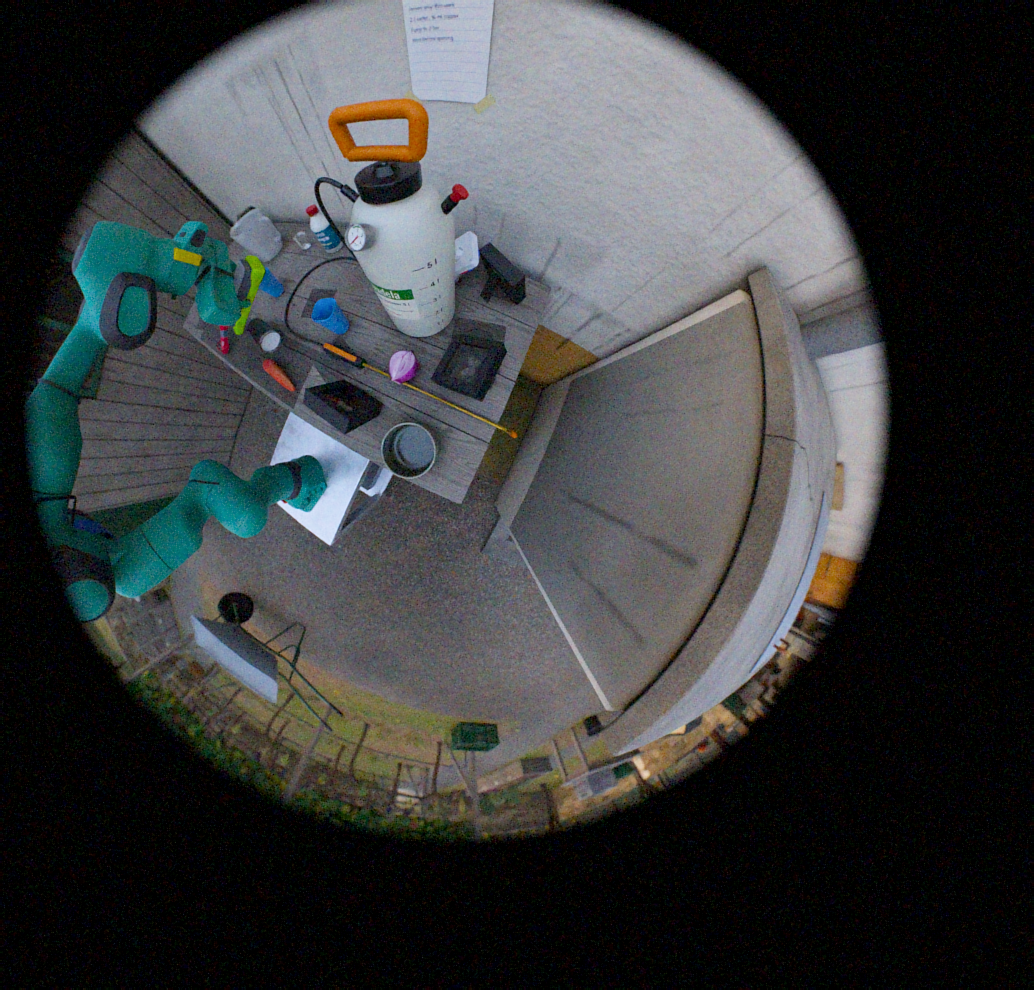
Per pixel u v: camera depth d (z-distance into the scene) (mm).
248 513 280
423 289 313
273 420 1327
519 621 1185
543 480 809
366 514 1272
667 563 205
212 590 1104
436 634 1168
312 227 415
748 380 165
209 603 1070
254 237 414
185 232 113
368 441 476
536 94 112
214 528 1205
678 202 158
